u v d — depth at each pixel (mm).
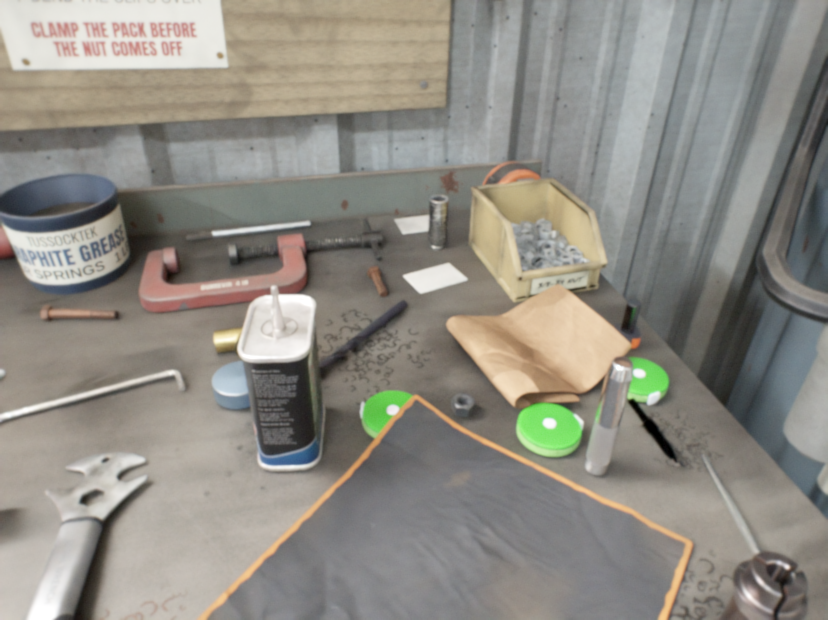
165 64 660
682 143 923
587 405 528
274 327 409
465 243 764
